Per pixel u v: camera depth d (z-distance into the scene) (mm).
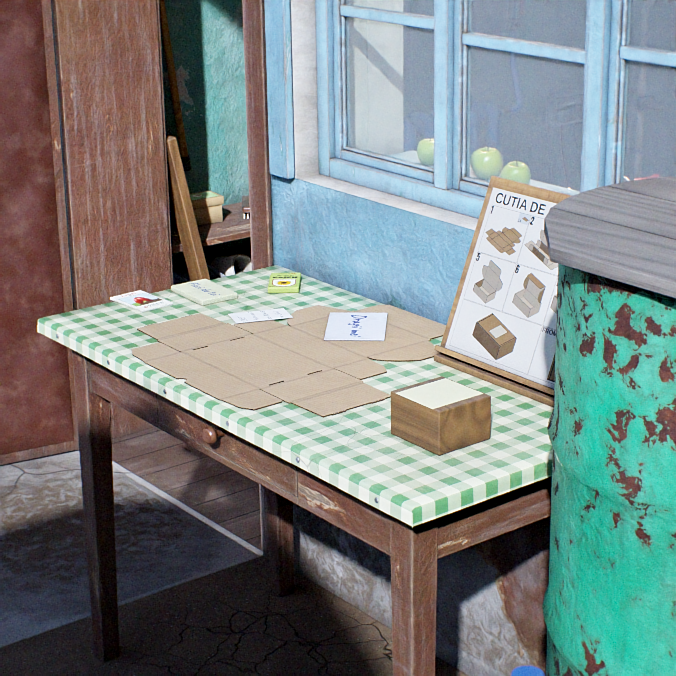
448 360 2867
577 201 2174
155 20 4300
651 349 1889
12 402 4314
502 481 2412
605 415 1971
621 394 1939
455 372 2842
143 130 4361
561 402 2081
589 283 1956
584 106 2805
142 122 4353
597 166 2789
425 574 2435
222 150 5011
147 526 3996
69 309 4328
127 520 4032
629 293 1894
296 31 3328
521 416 2638
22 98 4089
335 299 3263
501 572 3147
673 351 1869
